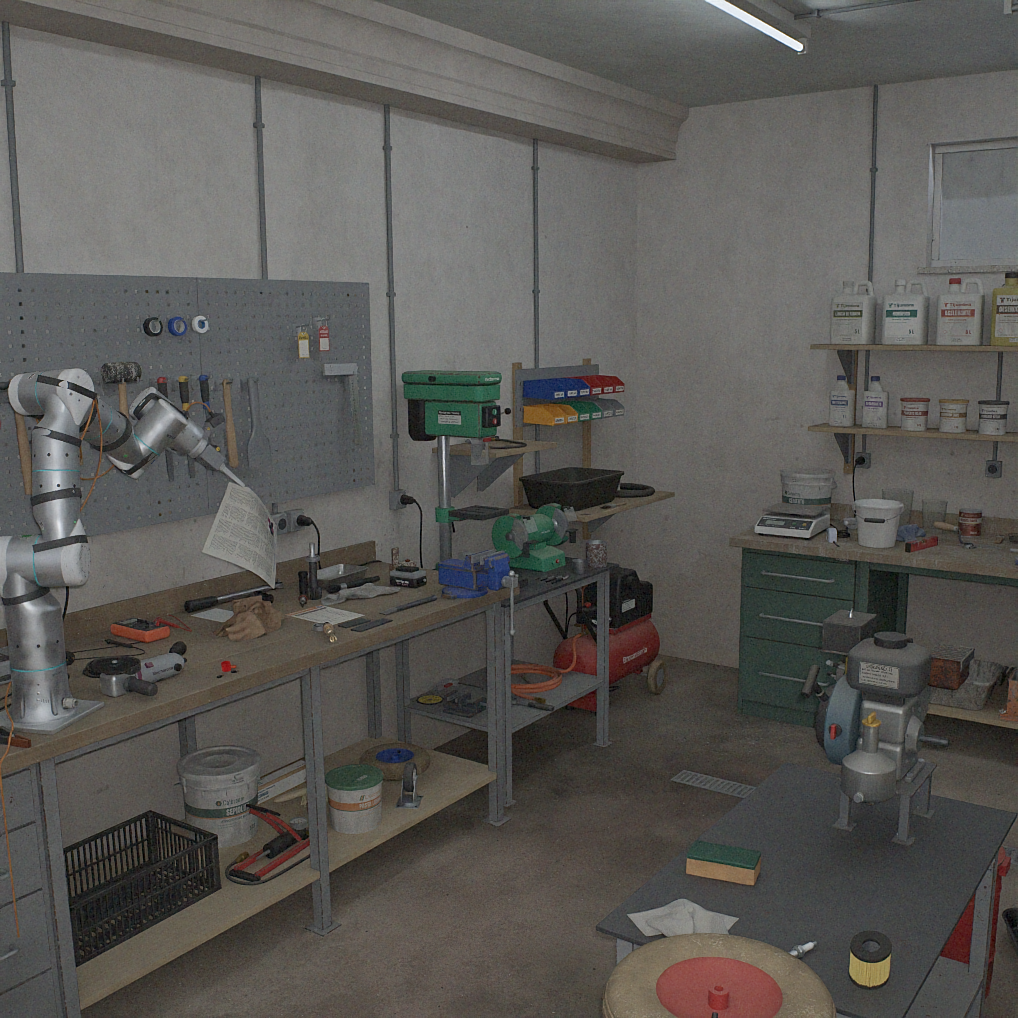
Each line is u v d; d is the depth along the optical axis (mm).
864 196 5061
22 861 2441
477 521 4844
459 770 3994
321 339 3860
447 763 4059
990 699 4660
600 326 5546
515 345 4960
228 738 3777
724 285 5528
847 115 5050
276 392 3757
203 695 2758
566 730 4929
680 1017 1770
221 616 3455
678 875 2364
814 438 5371
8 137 2921
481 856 3757
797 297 5318
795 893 2278
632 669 5260
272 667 2944
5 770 2326
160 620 3378
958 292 4712
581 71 4670
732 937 1957
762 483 5563
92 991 2642
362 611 3508
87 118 3123
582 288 5376
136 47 3189
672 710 5168
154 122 3309
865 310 4927
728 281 5513
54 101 3033
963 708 4546
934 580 5128
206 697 2766
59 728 2468
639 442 5941
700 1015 1791
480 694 4519
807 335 5317
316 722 3185
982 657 5047
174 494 3446
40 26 2930
